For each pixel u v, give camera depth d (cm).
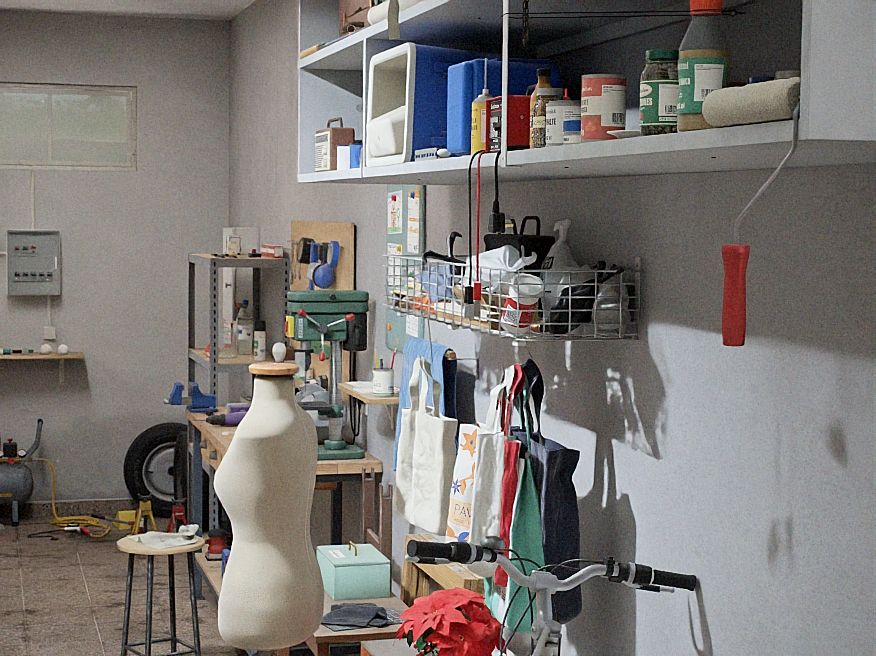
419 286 457.8
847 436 276.3
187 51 964.8
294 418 417.8
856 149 215.8
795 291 293.6
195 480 756.1
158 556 854.0
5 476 924.8
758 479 308.3
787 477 297.1
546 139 279.5
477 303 315.2
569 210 407.1
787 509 297.2
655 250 355.0
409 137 372.0
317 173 471.2
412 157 373.4
